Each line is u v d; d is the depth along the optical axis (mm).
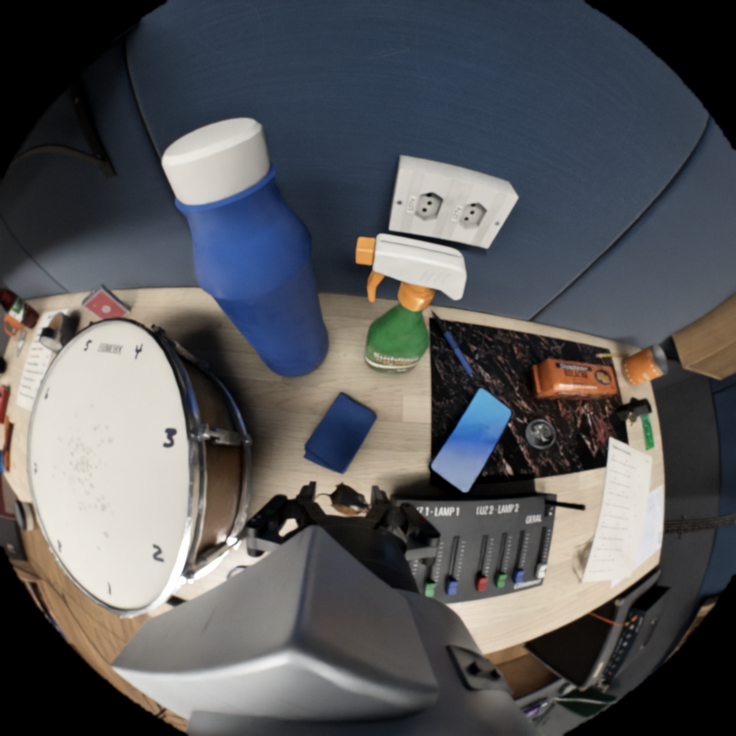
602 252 251
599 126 110
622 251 236
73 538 107
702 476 448
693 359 311
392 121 160
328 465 302
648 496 314
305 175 215
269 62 101
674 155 81
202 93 111
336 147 186
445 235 247
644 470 337
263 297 175
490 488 316
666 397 771
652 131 78
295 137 174
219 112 135
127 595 104
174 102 109
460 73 110
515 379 386
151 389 193
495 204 200
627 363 413
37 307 327
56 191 119
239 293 161
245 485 268
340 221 275
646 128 80
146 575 122
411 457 325
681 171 92
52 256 230
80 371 183
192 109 123
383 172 212
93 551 111
